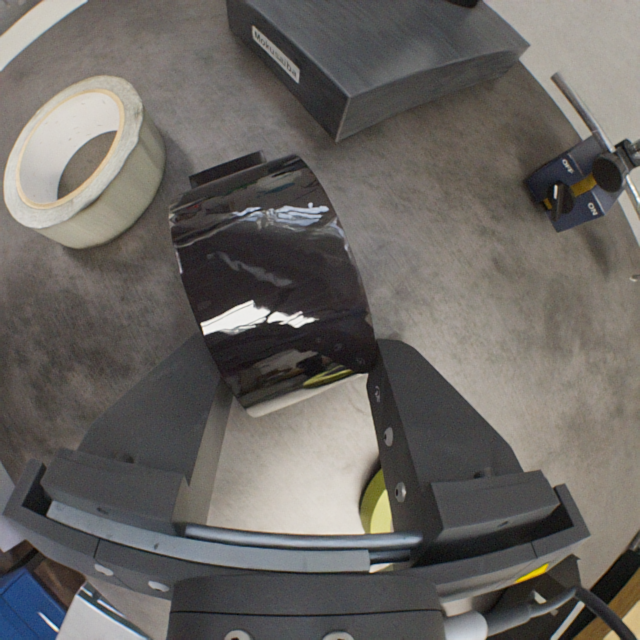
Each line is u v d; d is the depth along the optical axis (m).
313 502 0.188
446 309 0.206
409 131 0.212
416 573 0.053
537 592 0.166
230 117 0.198
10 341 0.170
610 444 0.219
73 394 0.175
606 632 0.160
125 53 0.192
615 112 0.183
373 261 0.202
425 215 0.208
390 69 0.160
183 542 0.056
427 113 0.215
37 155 0.148
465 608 0.194
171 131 0.193
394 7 0.166
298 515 0.187
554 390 0.213
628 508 0.222
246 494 0.184
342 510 0.190
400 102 0.193
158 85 0.194
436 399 0.105
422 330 0.203
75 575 0.858
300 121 0.203
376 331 0.199
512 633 0.155
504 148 0.221
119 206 0.161
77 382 0.176
